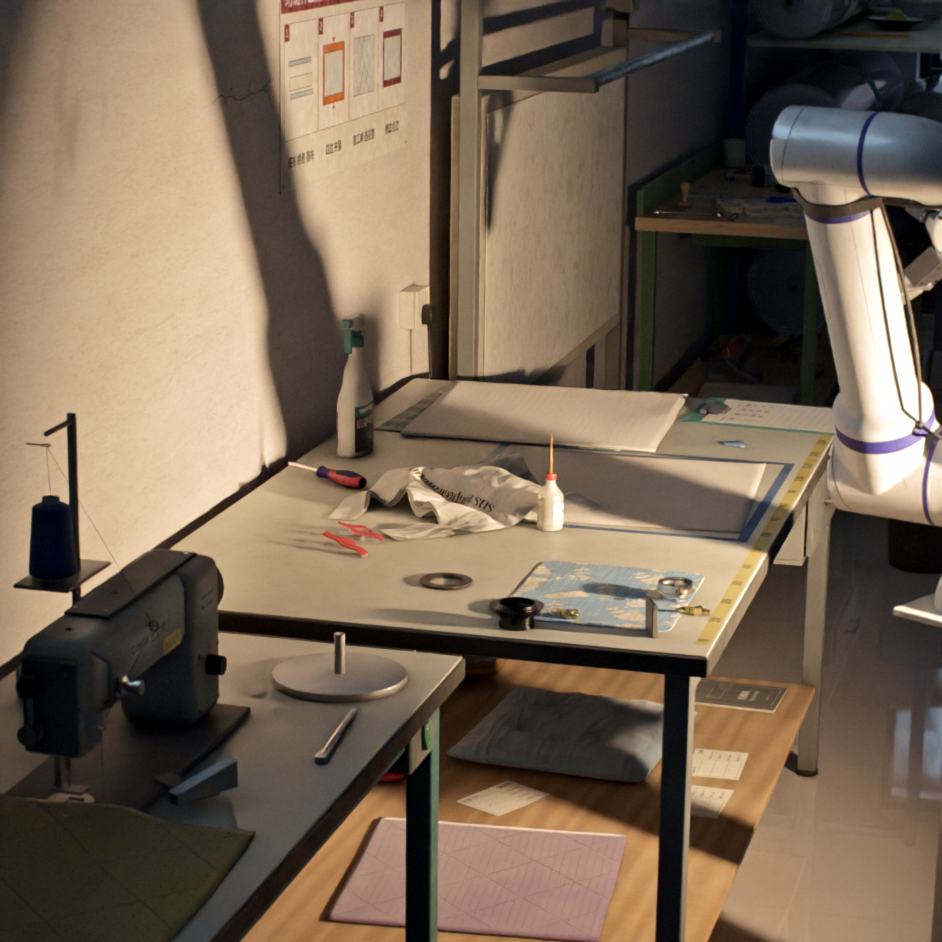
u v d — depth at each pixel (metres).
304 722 3.328
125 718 3.297
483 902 4.123
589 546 4.107
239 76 4.301
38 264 3.573
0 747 3.216
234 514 4.276
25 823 2.918
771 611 6.434
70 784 3.011
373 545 4.098
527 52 6.259
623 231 6.940
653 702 5.011
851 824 5.027
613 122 6.683
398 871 4.245
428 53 5.408
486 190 5.460
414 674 3.526
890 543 6.836
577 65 6.235
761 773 4.732
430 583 3.874
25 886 2.770
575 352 6.461
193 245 4.157
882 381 3.765
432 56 5.440
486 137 5.433
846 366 3.769
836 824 5.027
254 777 3.128
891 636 6.238
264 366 4.545
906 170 3.460
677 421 5.006
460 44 5.317
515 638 3.631
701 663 3.559
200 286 4.203
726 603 3.805
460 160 5.376
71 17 3.611
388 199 5.207
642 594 3.843
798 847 4.909
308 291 4.753
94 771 3.106
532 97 5.791
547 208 6.020
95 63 3.708
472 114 5.345
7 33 3.412
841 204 3.567
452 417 4.980
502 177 5.578
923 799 5.162
